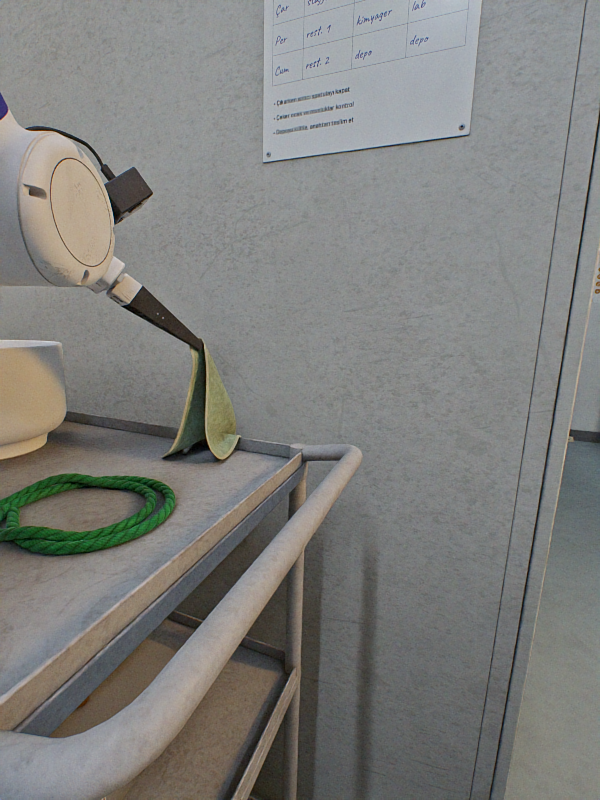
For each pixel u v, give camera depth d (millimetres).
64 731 461
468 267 521
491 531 569
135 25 641
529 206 483
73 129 725
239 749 490
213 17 590
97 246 289
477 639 605
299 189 587
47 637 233
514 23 457
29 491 403
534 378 515
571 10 436
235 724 520
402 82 510
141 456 543
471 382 544
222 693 564
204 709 540
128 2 638
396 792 713
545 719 1037
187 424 527
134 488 427
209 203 647
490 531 569
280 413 666
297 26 546
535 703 1082
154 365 750
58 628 240
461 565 594
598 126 448
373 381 596
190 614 832
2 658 217
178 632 672
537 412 520
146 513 371
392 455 605
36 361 508
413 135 516
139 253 718
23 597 265
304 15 540
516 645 587
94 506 396
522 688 592
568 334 492
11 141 228
